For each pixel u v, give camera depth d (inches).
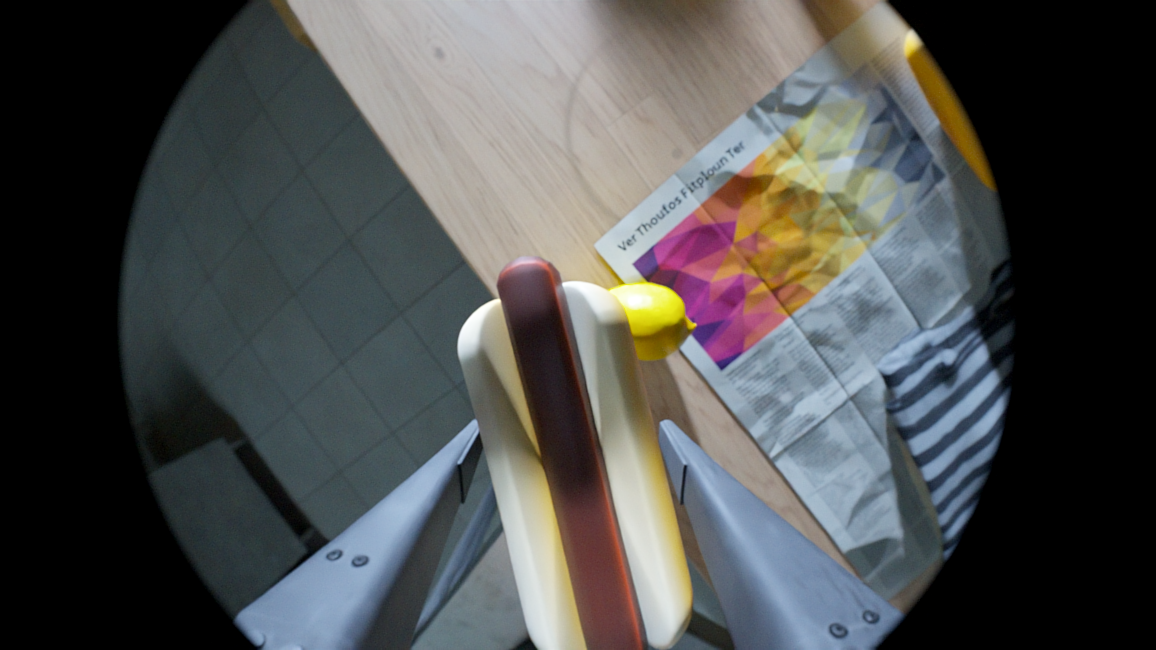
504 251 11.29
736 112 10.08
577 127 10.59
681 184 10.48
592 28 10.14
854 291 10.36
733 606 3.10
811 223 10.24
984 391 9.42
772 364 10.90
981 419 9.26
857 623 2.18
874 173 9.84
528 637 19.06
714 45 9.87
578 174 10.76
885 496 11.06
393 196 47.51
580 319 5.10
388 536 3.28
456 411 50.69
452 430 51.14
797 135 9.95
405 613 3.01
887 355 10.40
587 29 10.16
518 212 11.09
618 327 4.98
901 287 10.18
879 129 9.64
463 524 53.10
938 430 9.41
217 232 51.10
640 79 10.22
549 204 10.97
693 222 10.59
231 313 52.64
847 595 2.46
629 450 5.02
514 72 10.54
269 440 54.98
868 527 11.26
